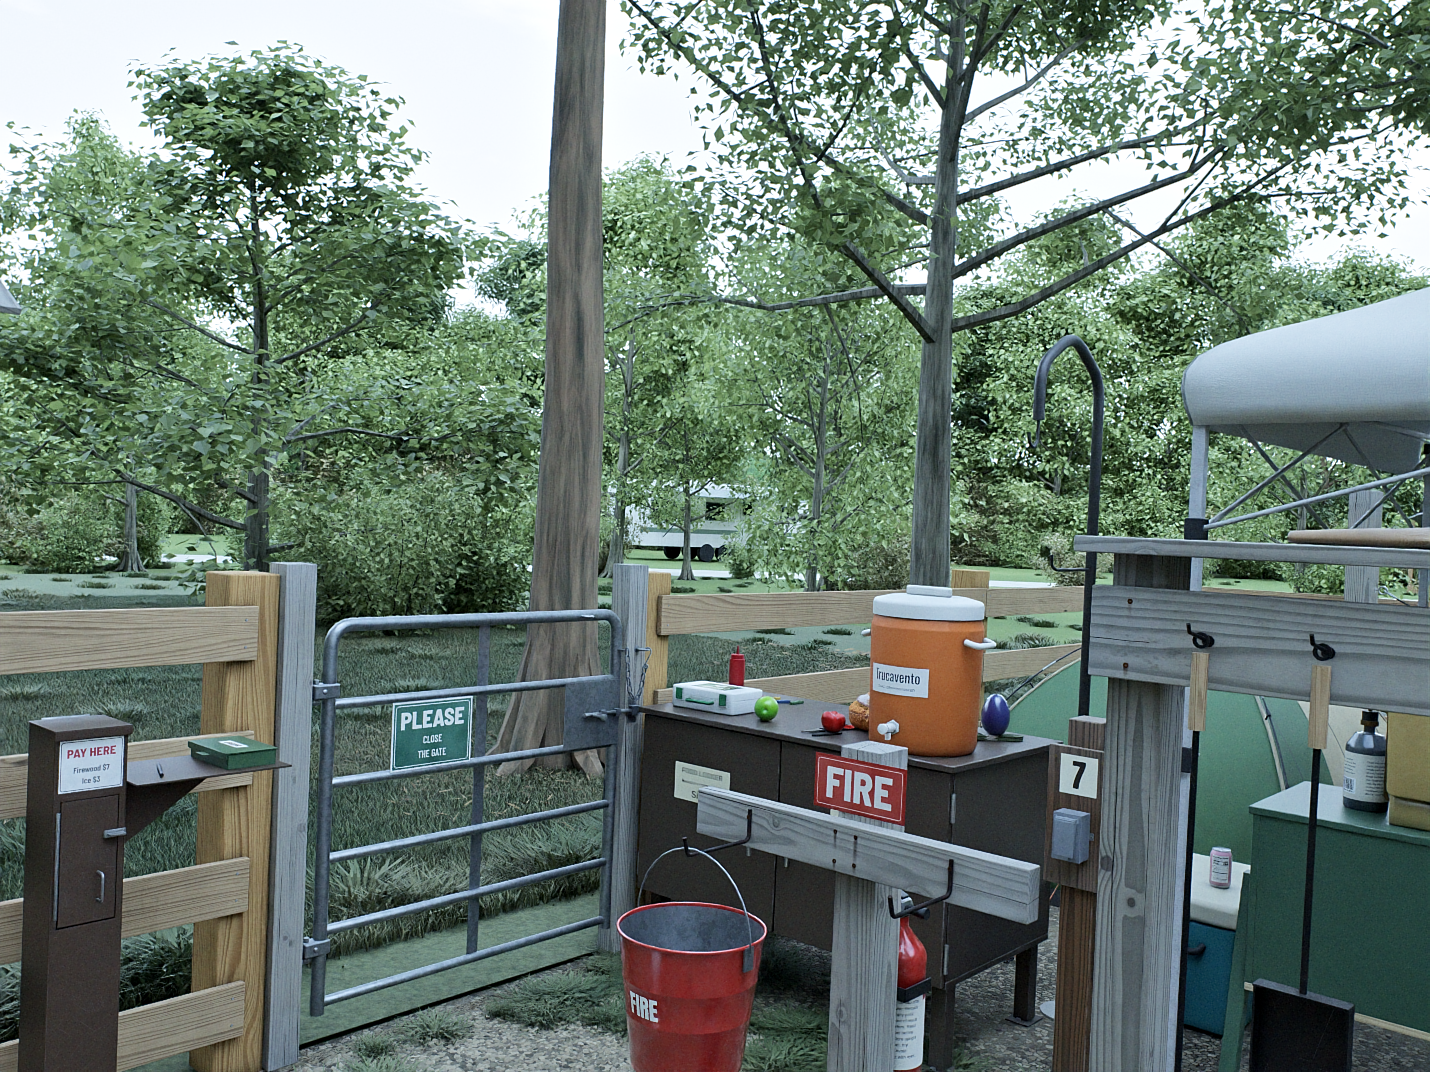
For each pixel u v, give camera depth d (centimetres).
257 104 1487.6
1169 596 177.9
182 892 302.6
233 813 314.3
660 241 3055.6
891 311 2284.8
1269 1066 165.1
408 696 350.4
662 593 429.7
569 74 705.8
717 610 448.3
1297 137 1069.2
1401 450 447.5
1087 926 309.6
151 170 1557.5
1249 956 287.2
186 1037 305.0
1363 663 160.5
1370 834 270.0
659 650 429.9
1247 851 452.0
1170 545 175.2
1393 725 269.6
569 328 702.7
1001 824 354.3
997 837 352.8
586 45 706.1
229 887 311.7
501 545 1477.3
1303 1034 162.4
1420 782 266.9
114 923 263.2
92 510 2447.8
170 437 1286.8
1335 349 265.6
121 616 288.6
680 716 398.6
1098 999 188.1
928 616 340.8
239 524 1550.3
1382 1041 374.6
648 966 209.1
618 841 416.0
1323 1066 160.6
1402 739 268.6
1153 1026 184.9
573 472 701.3
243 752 280.5
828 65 900.4
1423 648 155.8
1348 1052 157.1
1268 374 273.1
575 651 701.3
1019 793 361.8
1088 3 1372.9
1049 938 456.6
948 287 1246.9
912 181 1375.4
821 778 224.4
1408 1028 264.7
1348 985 272.8
